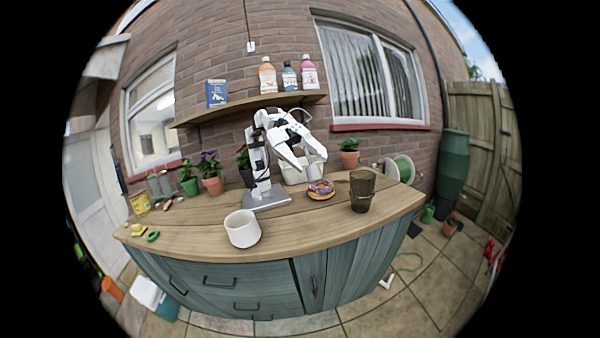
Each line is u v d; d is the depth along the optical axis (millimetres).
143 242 229
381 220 295
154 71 488
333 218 351
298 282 385
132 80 391
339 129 741
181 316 366
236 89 633
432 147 999
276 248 276
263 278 326
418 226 1026
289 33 558
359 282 453
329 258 334
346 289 453
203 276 302
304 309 514
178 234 313
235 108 571
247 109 662
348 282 424
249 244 272
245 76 620
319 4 467
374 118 890
